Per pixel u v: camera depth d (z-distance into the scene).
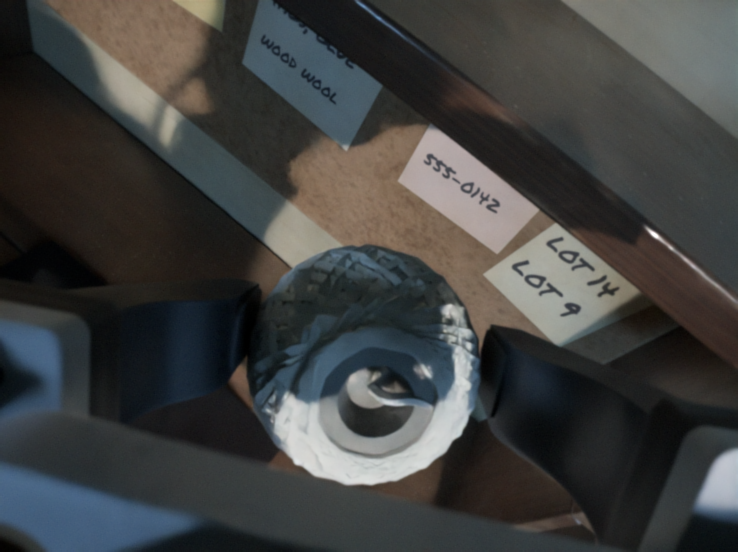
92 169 0.518
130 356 0.078
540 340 0.105
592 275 0.350
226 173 0.527
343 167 0.416
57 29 0.535
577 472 0.082
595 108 0.172
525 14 0.210
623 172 0.146
